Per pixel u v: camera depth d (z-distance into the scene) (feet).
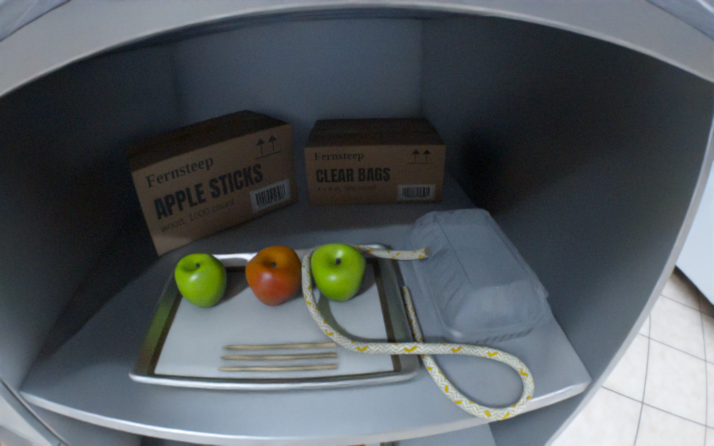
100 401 0.930
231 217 1.997
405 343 1.121
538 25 1.194
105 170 1.853
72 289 1.434
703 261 2.823
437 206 2.176
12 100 0.931
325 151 2.031
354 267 1.370
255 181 2.017
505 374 1.095
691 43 0.386
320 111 3.241
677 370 2.332
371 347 1.141
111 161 1.925
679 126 0.605
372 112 3.295
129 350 1.173
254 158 1.953
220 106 3.094
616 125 0.873
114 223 1.956
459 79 2.223
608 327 0.954
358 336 1.288
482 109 1.930
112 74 1.837
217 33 2.727
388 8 1.592
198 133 1.984
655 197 0.737
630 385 2.389
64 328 1.215
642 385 2.342
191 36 2.368
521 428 1.520
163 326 1.279
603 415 2.209
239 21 1.720
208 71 2.901
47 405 0.860
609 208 0.959
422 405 1.023
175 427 0.909
